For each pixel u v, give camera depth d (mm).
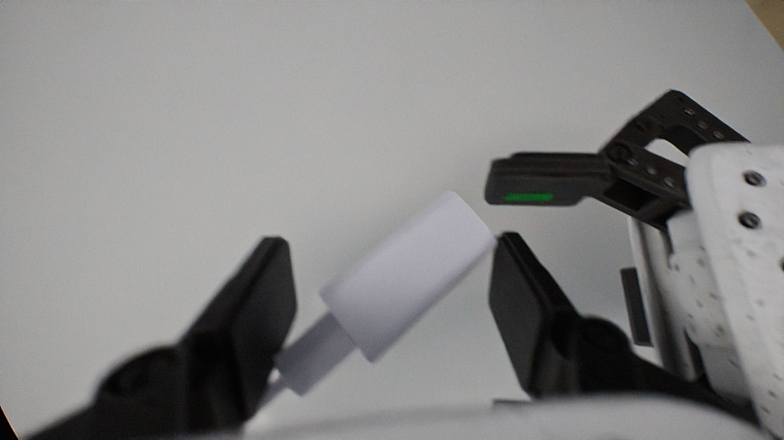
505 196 128
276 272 91
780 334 86
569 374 67
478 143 242
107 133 171
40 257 150
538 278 85
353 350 91
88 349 146
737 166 104
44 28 176
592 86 300
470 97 252
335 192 199
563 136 271
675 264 119
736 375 98
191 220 171
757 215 97
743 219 97
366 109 221
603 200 134
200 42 199
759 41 422
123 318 152
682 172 111
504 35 283
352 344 91
